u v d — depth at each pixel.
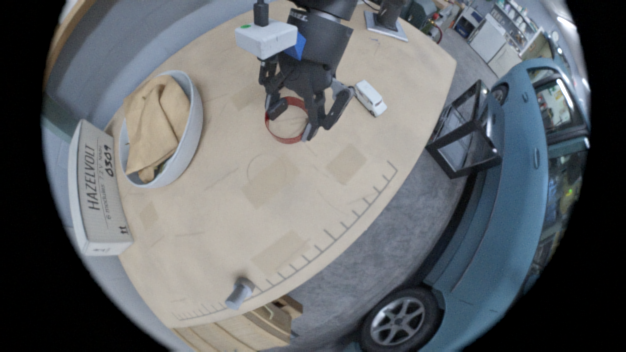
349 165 0.236
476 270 0.226
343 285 0.655
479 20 1.870
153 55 0.297
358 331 0.374
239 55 0.332
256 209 0.196
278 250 0.169
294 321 0.454
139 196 0.158
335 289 0.638
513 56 1.406
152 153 0.167
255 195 0.205
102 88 0.162
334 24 0.128
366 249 0.797
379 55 0.362
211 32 0.383
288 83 0.200
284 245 0.174
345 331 0.386
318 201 0.209
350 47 0.365
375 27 0.415
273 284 0.139
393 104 0.295
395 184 0.224
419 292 0.411
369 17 0.444
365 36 0.397
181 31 0.333
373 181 0.226
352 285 0.653
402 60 0.364
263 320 0.282
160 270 0.093
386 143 0.256
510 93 0.804
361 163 0.239
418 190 0.997
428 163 1.102
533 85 0.441
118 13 0.110
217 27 0.395
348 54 0.352
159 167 0.190
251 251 0.163
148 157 0.162
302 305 0.548
